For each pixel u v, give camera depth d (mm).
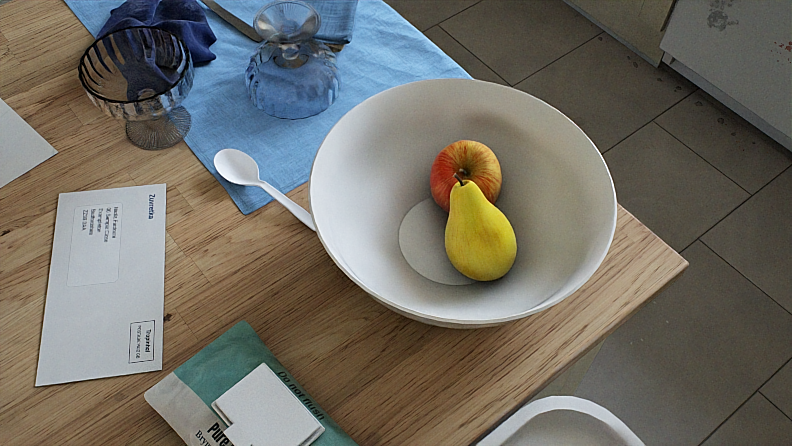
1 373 695
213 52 941
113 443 661
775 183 1820
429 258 769
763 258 1696
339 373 703
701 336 1580
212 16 978
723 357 1555
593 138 1886
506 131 809
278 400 626
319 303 745
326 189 737
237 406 622
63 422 670
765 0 1632
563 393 1018
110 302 737
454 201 711
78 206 801
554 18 2139
